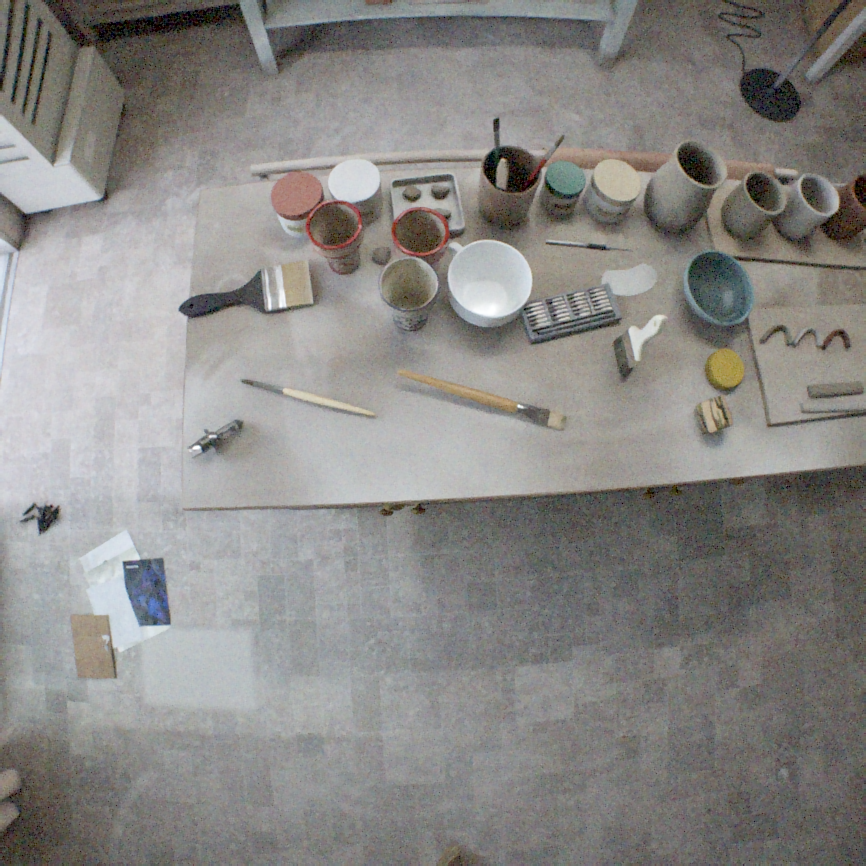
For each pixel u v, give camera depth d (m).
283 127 1.888
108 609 1.599
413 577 1.618
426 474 0.819
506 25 1.977
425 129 1.877
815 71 1.889
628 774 1.500
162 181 1.858
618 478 0.815
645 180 0.903
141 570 1.621
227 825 1.480
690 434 0.825
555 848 1.461
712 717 1.524
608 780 1.498
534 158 0.787
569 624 1.589
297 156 1.863
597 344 0.850
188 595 1.610
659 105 1.905
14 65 1.345
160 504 1.658
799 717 1.514
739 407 0.831
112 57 1.983
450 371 0.844
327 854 1.465
